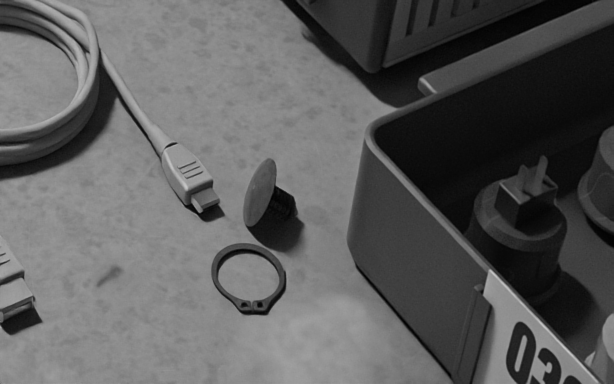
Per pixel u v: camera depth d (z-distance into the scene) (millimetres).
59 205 469
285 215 464
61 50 526
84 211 467
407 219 421
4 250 441
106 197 473
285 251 459
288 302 443
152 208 470
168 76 518
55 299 440
